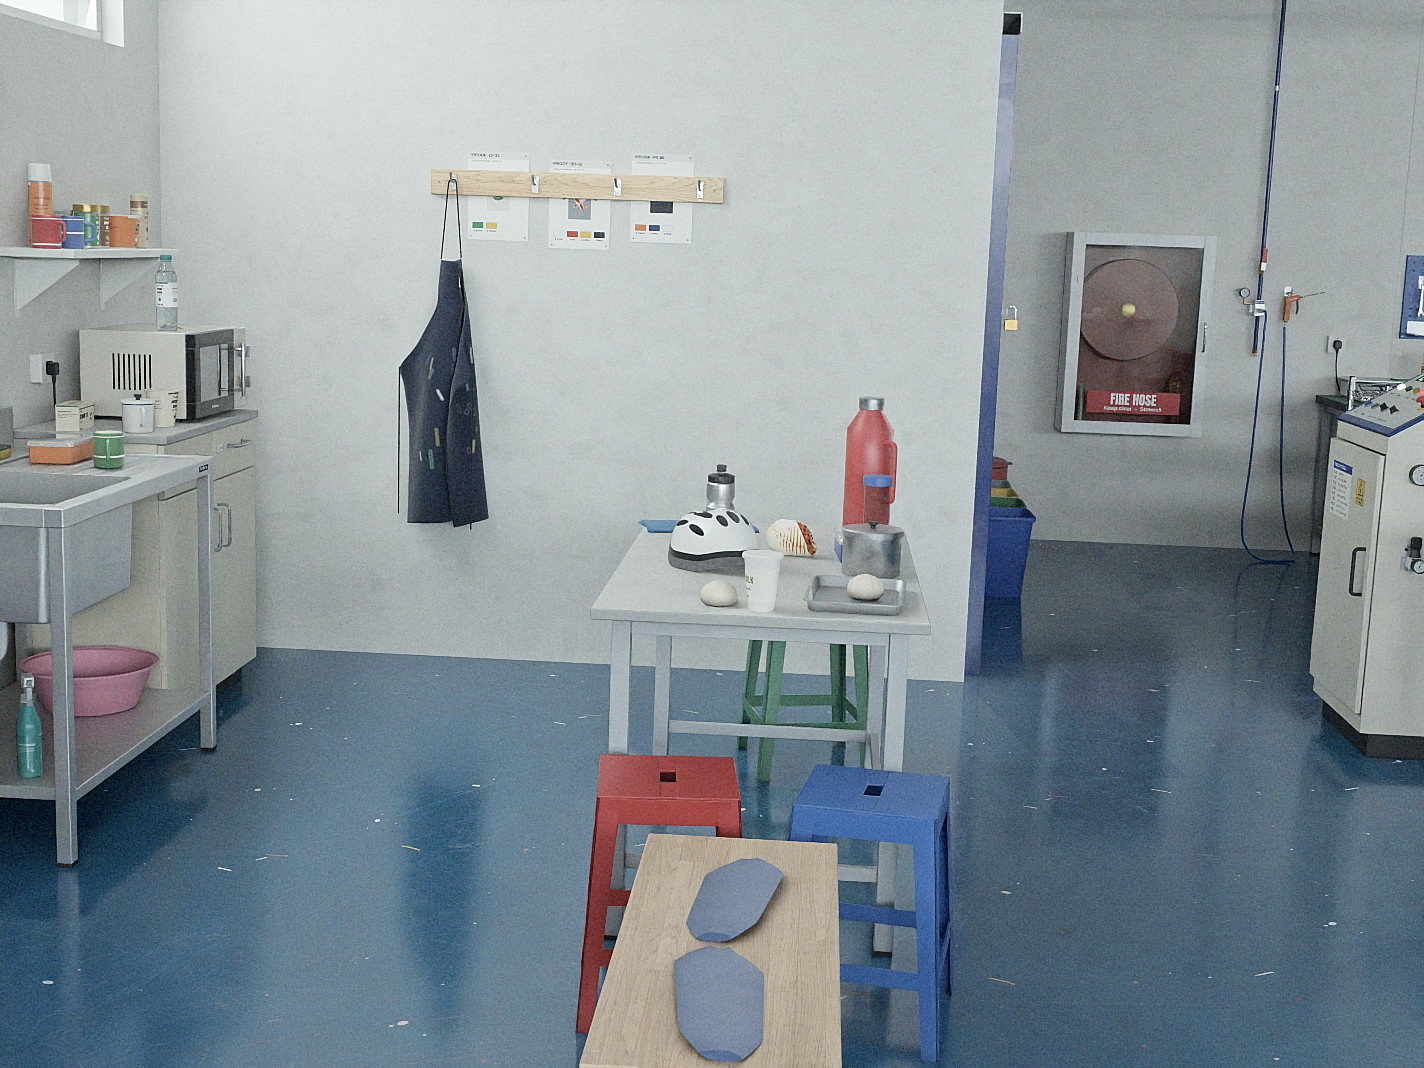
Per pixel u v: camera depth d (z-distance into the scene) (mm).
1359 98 8738
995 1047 3322
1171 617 7329
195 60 5963
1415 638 5268
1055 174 8900
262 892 3970
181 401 5238
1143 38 8765
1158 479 9108
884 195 5874
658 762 3501
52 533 3951
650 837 3121
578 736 5292
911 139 5839
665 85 5867
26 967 3530
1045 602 7553
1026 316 9023
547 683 5904
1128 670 6370
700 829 4494
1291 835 4604
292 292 6066
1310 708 5917
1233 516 9112
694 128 5883
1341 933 3944
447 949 3689
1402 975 3723
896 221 5885
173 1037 3249
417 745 5143
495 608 6195
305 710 5475
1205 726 5645
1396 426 5200
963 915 3975
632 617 3598
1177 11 8733
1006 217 5950
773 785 4879
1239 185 8845
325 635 6255
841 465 6029
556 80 5889
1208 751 5361
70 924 3753
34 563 4016
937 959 3237
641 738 5293
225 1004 3394
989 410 6058
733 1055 2277
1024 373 9069
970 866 4292
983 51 5778
